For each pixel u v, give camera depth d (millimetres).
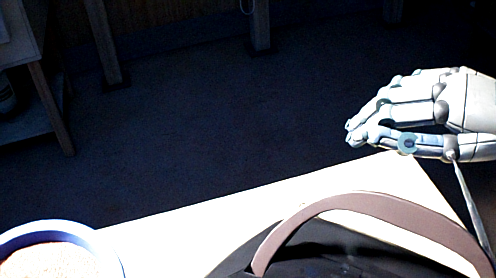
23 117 1824
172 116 2002
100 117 2035
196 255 503
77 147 1901
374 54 2247
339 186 560
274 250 361
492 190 1577
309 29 2454
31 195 1718
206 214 544
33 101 1900
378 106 375
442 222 305
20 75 2219
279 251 369
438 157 339
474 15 2034
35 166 1835
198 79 2186
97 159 1840
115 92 2163
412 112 343
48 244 446
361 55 2246
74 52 2238
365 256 357
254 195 560
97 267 426
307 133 1866
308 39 2380
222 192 1673
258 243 391
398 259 353
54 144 1926
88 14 1920
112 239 525
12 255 436
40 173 1803
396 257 355
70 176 1780
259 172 1731
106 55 2076
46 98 1654
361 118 394
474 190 1585
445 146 333
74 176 1779
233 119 1959
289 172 1720
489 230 1454
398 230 506
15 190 1742
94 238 435
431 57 2205
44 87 1622
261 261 366
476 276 452
